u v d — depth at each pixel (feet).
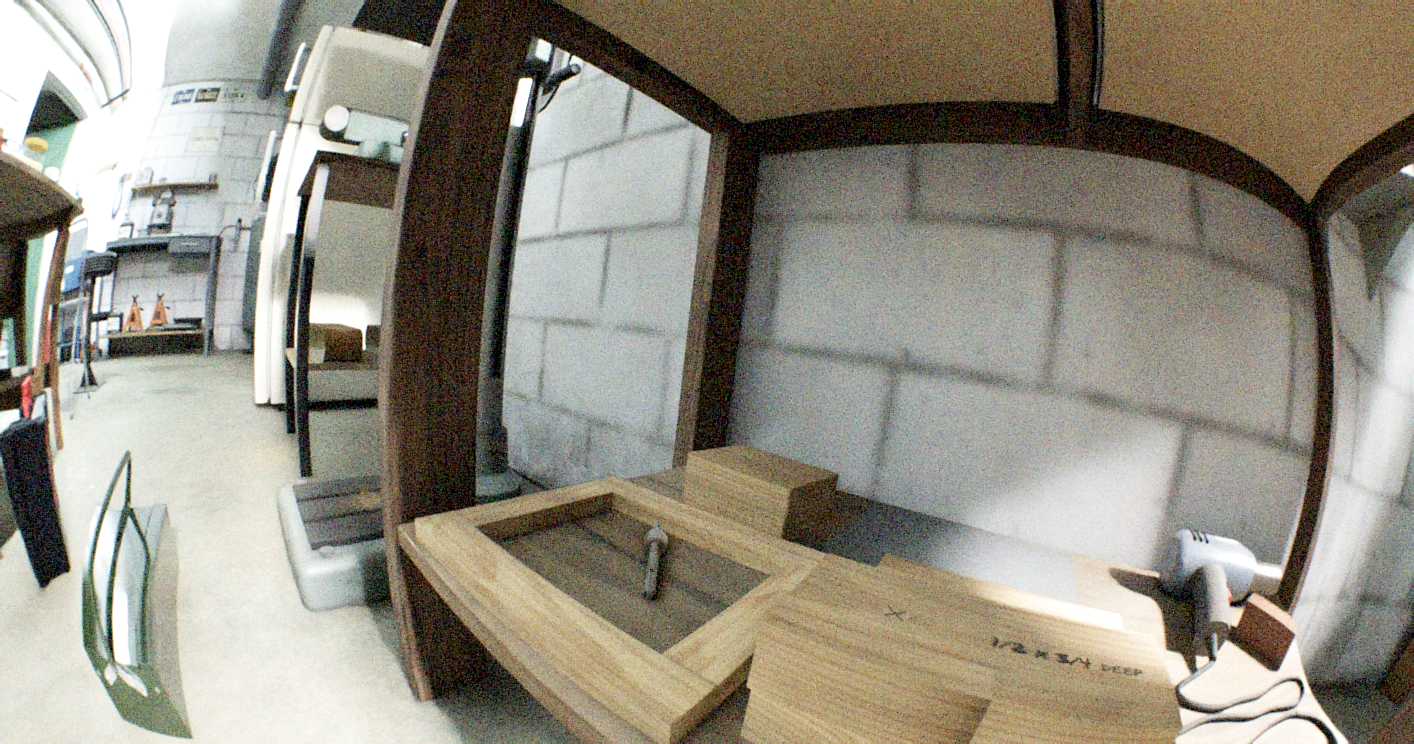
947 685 0.470
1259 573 0.694
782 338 2.336
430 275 1.163
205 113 6.119
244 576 1.556
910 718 0.490
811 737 0.575
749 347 2.458
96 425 1.949
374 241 4.971
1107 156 1.312
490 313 2.471
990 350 1.726
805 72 1.503
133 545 0.878
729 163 2.104
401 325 1.124
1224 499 1.052
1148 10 0.466
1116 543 1.386
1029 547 1.502
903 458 1.979
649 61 1.590
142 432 2.501
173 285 6.977
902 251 1.935
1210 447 1.117
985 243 1.704
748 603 0.978
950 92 1.396
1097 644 0.510
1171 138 1.044
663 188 2.787
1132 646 0.481
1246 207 0.850
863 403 2.089
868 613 0.642
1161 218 1.199
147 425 2.705
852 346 2.111
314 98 3.777
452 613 1.369
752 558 1.271
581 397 3.337
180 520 1.683
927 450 1.910
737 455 1.750
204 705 0.727
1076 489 1.509
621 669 0.716
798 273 2.262
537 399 3.700
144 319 6.271
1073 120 1.200
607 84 3.106
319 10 5.364
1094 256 1.419
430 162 1.080
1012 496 1.679
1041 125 1.430
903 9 1.011
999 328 1.697
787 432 2.340
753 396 2.456
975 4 0.877
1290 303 0.714
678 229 2.724
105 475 1.448
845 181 2.074
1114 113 1.205
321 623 1.499
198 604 1.190
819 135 2.068
